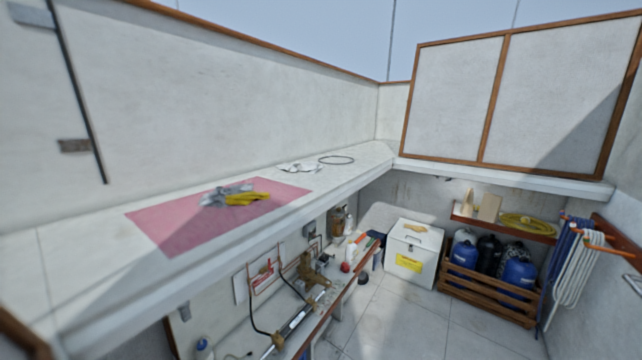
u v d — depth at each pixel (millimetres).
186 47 982
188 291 561
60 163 736
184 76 997
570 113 1323
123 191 889
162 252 593
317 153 2008
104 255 578
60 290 464
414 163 1855
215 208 864
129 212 819
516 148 1476
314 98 1823
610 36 1217
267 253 1340
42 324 391
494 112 1531
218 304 1117
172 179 1033
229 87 1186
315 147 1964
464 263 1880
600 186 1266
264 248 769
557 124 1357
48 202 730
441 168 1740
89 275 508
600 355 1088
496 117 1527
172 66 951
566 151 1343
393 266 2247
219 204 887
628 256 993
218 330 1147
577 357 1244
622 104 1201
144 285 481
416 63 1792
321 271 1610
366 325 1726
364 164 1647
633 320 953
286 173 1374
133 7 816
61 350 358
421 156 1816
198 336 1053
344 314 1817
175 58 955
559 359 1401
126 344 947
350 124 2452
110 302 437
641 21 1155
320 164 1526
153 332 1032
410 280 2169
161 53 911
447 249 2331
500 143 1523
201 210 844
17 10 614
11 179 662
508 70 1474
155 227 717
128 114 859
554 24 1329
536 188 1432
